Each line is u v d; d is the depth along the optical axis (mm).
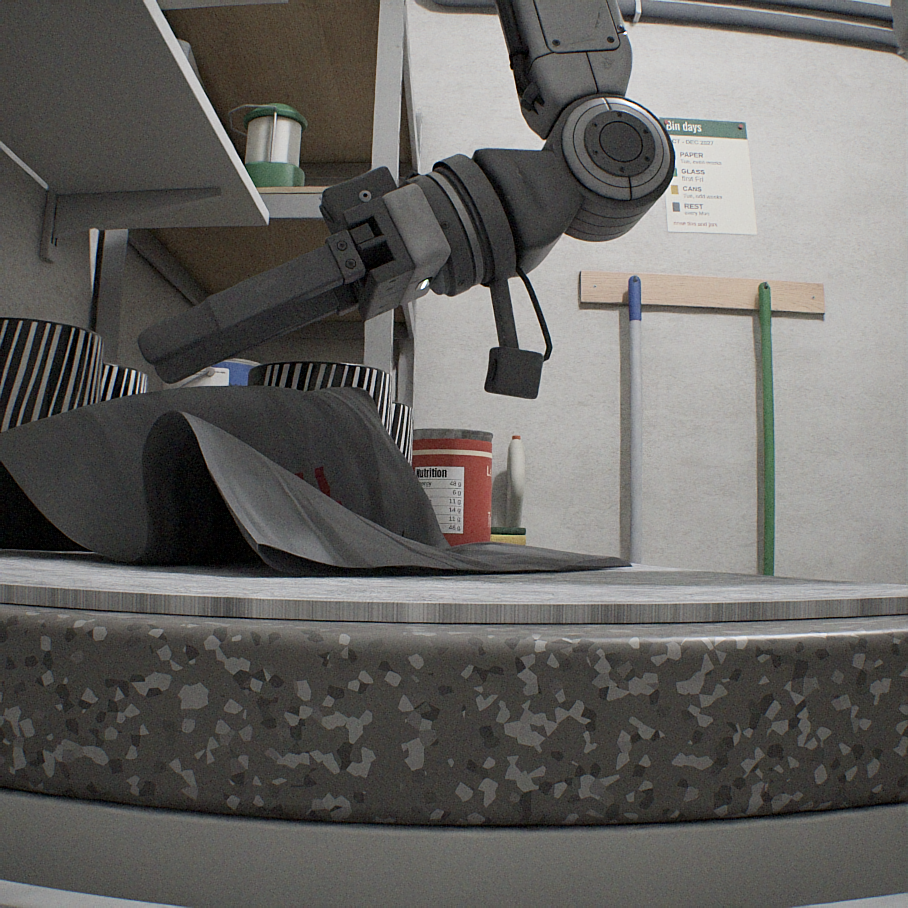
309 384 522
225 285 1767
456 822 149
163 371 485
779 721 149
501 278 488
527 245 471
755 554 2033
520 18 497
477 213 463
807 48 2154
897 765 148
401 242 447
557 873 147
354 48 1567
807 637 152
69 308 1189
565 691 150
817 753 148
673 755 149
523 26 495
